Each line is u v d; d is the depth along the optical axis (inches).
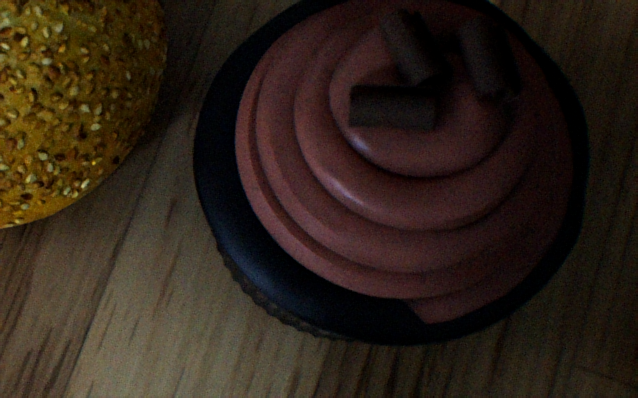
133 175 9.24
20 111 8.06
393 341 7.50
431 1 7.35
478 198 6.86
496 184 6.87
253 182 7.50
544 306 8.95
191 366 8.85
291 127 7.26
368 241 7.05
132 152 9.29
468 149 6.81
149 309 8.96
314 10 8.08
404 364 8.84
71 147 8.28
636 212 9.14
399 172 6.91
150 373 8.83
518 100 6.96
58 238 9.11
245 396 8.79
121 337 8.91
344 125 6.95
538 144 7.12
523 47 7.35
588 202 9.17
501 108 6.86
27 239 9.11
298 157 7.19
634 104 9.38
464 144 6.81
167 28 8.89
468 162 6.85
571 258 9.05
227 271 9.04
